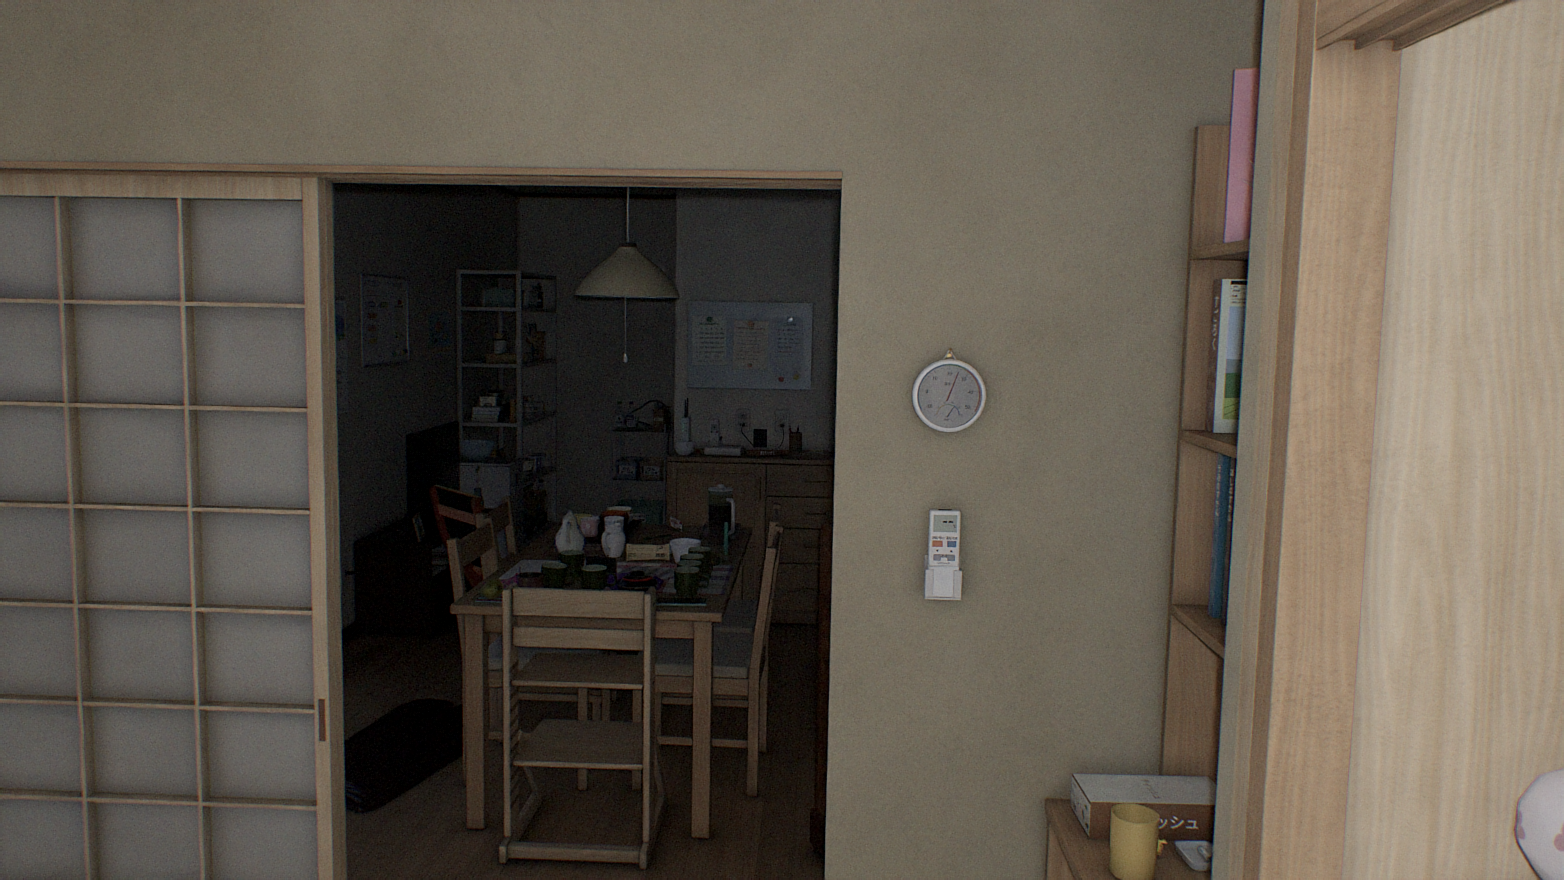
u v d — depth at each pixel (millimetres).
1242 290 1949
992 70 2002
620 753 3527
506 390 8489
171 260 2164
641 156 2046
